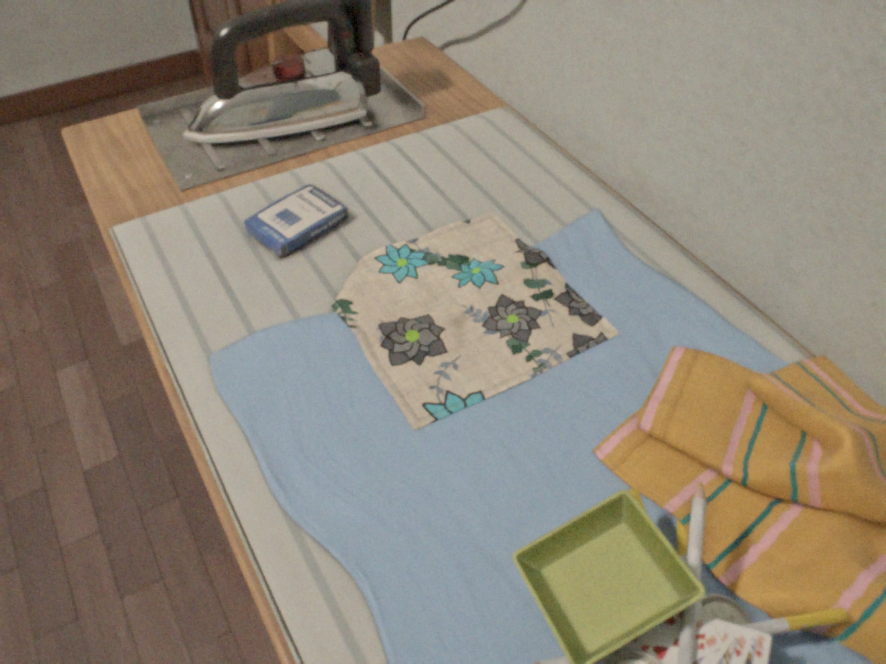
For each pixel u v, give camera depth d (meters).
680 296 0.655
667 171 0.727
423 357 0.599
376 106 0.892
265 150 0.820
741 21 0.586
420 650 0.440
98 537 1.348
